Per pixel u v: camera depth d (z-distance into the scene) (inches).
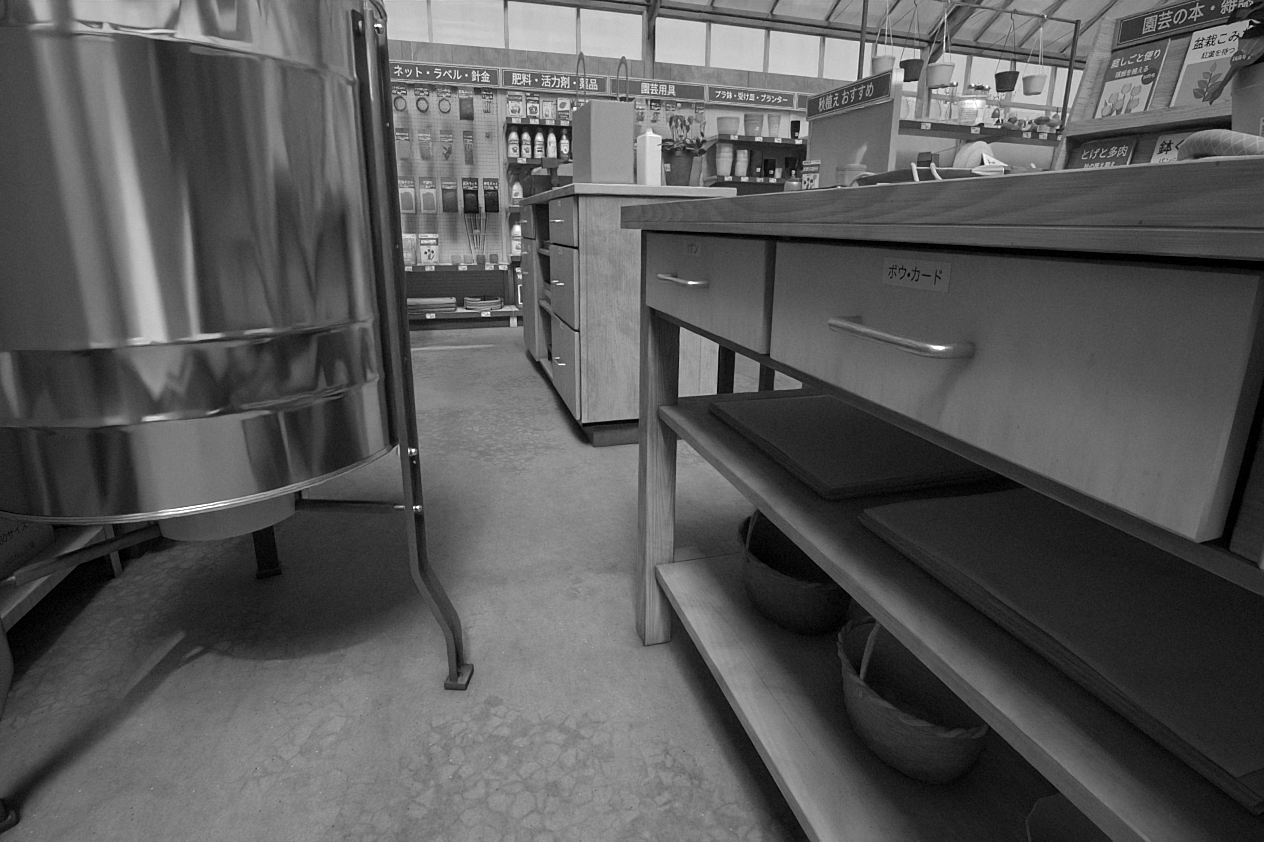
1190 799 13.81
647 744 39.78
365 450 37.10
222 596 54.78
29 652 47.08
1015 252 28.46
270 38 29.06
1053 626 18.82
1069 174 11.86
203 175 28.05
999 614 20.00
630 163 84.33
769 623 40.61
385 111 36.55
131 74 25.91
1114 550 23.53
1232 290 10.07
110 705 42.11
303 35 30.40
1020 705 16.70
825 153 160.49
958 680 18.02
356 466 36.40
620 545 64.73
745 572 42.55
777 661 37.02
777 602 39.39
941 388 16.63
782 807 35.39
